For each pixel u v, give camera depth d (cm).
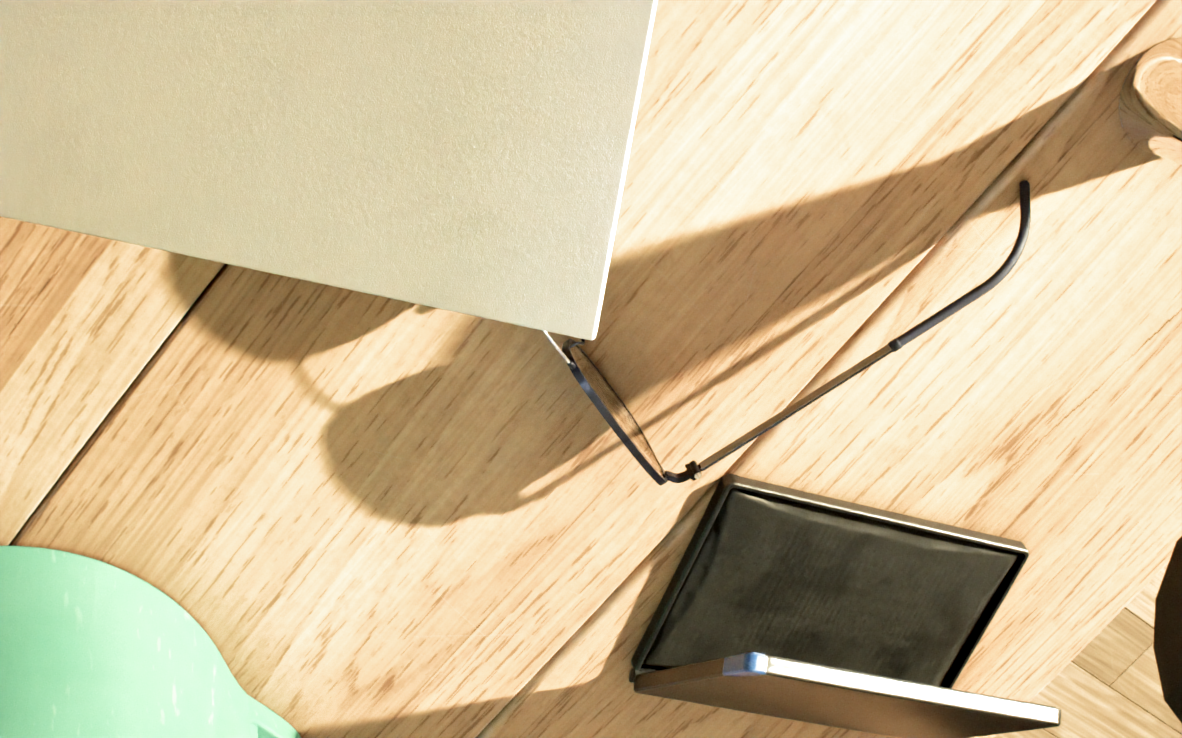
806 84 55.2
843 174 56.9
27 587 55.7
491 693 63.8
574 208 46.9
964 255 59.3
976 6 55.1
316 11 45.5
